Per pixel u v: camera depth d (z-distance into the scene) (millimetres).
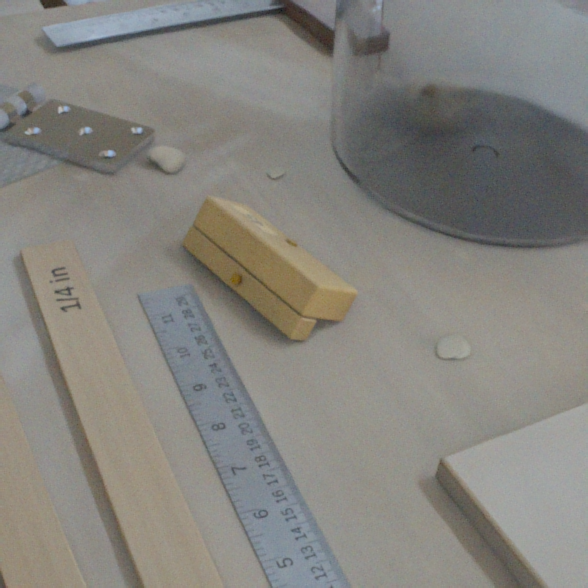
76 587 362
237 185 588
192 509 403
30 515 385
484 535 398
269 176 598
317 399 457
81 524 392
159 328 485
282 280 484
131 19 740
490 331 503
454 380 473
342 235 557
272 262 489
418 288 525
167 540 382
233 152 616
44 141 599
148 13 750
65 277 501
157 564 373
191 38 739
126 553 383
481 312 514
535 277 540
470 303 519
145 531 385
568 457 421
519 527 390
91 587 369
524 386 473
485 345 494
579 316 517
